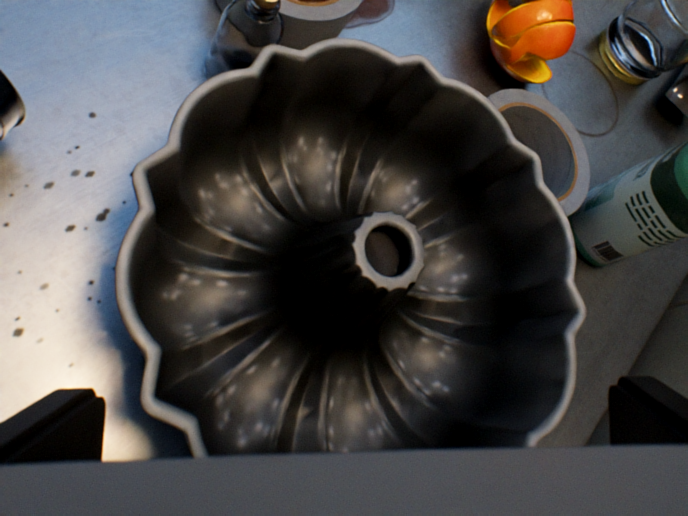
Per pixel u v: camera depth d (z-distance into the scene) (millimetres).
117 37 418
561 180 507
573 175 495
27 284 333
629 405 99
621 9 710
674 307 566
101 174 375
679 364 475
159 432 330
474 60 564
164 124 406
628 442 99
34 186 355
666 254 566
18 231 342
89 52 404
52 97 381
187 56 435
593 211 493
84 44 405
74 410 93
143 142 395
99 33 413
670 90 644
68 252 348
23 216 346
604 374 477
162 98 413
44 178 359
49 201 355
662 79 685
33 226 346
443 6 577
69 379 323
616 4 710
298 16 438
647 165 474
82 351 331
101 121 388
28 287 332
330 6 455
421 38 546
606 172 578
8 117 311
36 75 383
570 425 444
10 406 307
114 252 359
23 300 329
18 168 355
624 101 637
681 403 93
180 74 427
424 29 552
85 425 94
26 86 377
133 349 342
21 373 315
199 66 436
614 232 478
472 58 564
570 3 556
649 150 621
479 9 598
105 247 358
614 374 481
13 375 313
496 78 567
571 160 504
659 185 439
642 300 528
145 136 397
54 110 379
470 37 575
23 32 391
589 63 639
